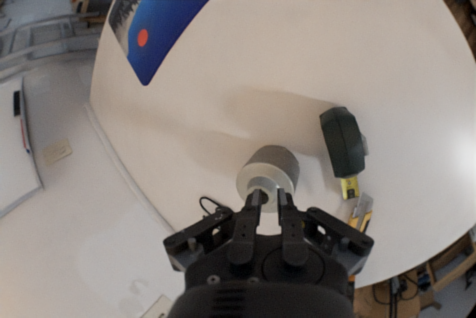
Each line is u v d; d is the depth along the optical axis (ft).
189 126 0.976
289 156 0.699
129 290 1.009
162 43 0.838
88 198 1.276
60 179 1.132
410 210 0.483
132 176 1.678
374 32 0.371
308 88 0.602
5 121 0.695
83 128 1.586
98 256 1.029
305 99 0.625
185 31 0.749
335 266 0.183
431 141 0.357
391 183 0.526
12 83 0.821
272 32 0.576
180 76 0.874
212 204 1.149
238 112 0.794
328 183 0.699
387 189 0.544
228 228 0.392
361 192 0.587
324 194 0.727
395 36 0.323
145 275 1.208
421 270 2.203
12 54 0.640
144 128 1.216
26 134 0.856
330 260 0.199
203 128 0.931
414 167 0.439
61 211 0.995
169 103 0.988
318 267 0.193
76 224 1.050
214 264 0.236
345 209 0.692
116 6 0.902
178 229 1.610
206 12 0.656
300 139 0.698
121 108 1.305
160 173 1.331
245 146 0.846
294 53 0.573
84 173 1.369
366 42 0.408
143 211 1.616
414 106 0.377
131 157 1.516
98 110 1.621
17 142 0.809
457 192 0.259
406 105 0.400
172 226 1.655
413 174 0.448
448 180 0.308
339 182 0.669
